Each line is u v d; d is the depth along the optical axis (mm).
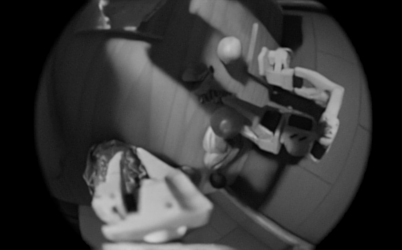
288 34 350
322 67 256
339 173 178
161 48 174
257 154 461
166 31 152
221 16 203
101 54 120
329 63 225
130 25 93
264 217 316
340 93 109
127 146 159
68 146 119
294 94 361
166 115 226
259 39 271
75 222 366
